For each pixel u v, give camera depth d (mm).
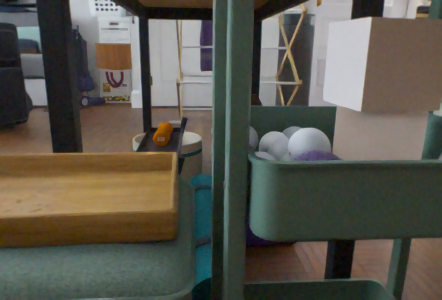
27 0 4016
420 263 974
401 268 602
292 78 2522
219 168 532
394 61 361
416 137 380
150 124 1748
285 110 561
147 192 433
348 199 291
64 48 581
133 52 3354
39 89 3363
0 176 478
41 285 297
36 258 310
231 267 326
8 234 313
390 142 392
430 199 297
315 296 657
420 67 367
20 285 296
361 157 408
